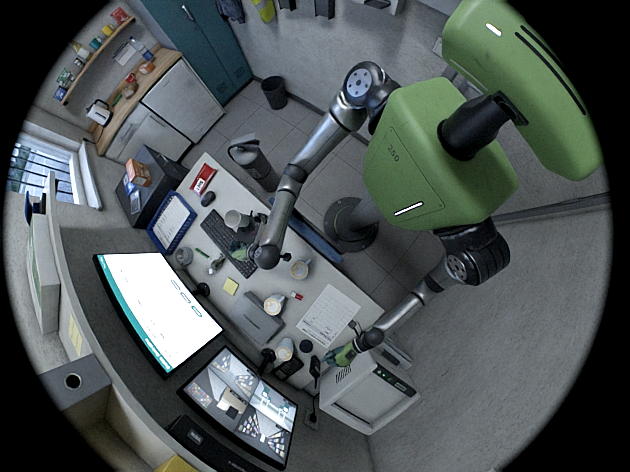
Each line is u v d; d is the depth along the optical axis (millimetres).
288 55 1097
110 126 875
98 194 680
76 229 438
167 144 1418
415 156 231
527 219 700
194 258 853
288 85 1498
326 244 637
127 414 145
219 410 344
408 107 206
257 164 1082
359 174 1540
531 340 363
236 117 1727
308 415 626
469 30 51
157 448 135
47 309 151
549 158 66
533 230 636
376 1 368
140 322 385
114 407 150
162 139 1333
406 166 263
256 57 1325
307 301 779
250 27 951
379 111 271
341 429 640
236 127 1714
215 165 881
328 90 1234
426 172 227
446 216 244
